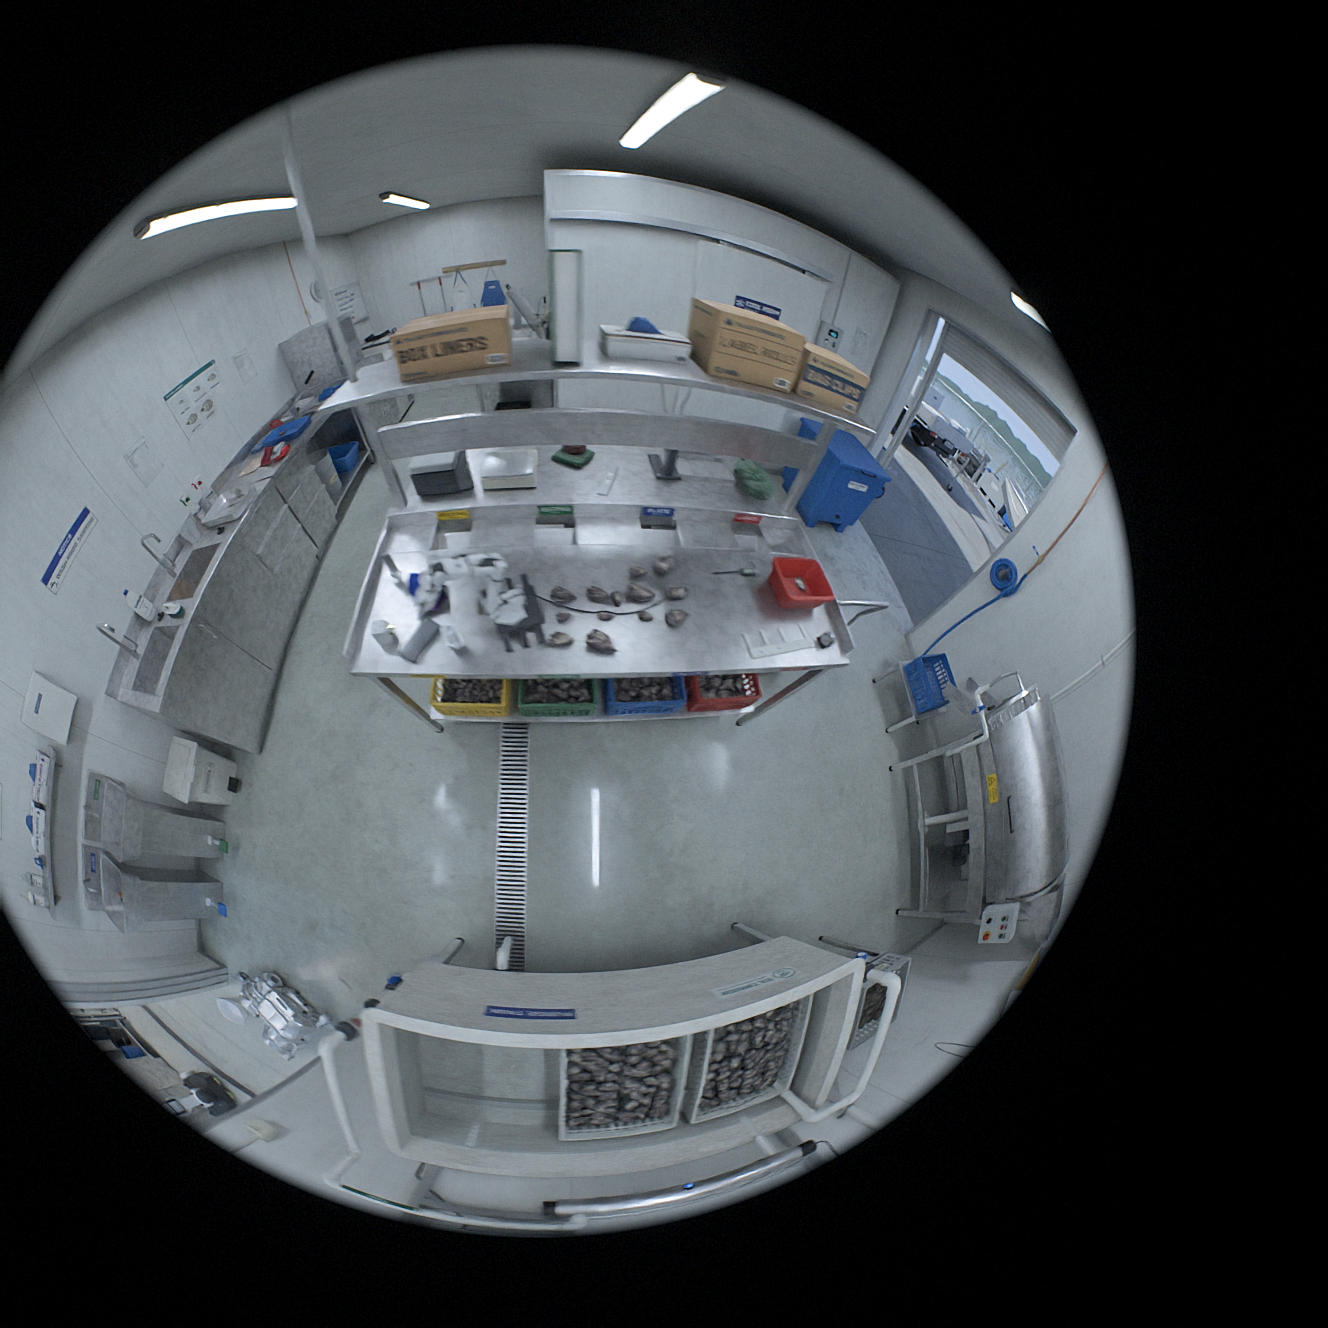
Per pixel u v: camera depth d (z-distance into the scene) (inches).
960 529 104.90
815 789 60.09
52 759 17.52
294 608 87.92
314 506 90.20
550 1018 23.66
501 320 24.56
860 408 76.02
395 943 50.60
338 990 43.19
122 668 42.20
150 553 46.39
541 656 40.77
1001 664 35.37
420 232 86.01
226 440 68.21
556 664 40.20
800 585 43.60
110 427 27.49
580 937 51.33
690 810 61.89
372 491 115.01
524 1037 19.88
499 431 40.13
